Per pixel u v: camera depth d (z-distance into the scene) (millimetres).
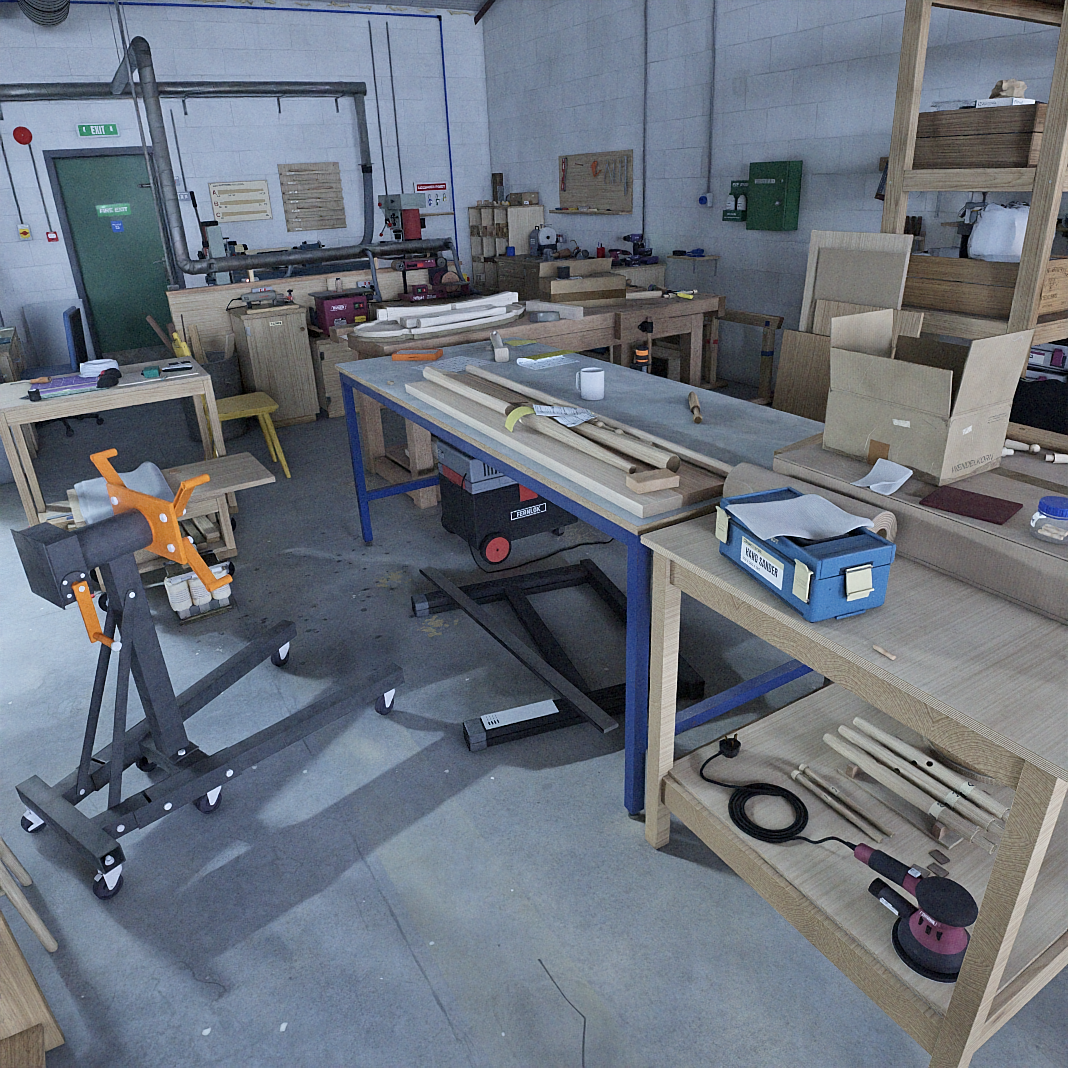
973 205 2985
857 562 1272
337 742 2418
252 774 2296
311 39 7522
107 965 1721
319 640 2973
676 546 1600
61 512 3836
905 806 1726
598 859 1958
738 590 1427
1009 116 2376
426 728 2465
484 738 2343
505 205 8220
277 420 5668
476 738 2333
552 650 2738
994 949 1140
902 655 1209
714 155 5962
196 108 7230
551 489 2005
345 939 1771
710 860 1938
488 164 8883
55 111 6681
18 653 2964
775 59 5259
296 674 2769
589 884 1888
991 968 1152
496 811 2125
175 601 3095
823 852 1632
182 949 1756
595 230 7501
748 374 6236
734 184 5856
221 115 7357
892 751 1858
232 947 1759
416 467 4050
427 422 2640
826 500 1452
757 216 5565
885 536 1478
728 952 1700
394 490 3701
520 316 4303
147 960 1731
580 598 3189
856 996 1589
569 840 2019
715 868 1914
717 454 2096
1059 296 2613
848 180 5022
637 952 1712
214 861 1995
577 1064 1491
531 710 2414
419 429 3975
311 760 2345
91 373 3667
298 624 3089
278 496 4401
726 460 2050
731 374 6401
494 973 1679
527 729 2391
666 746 1850
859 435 1675
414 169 8476
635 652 1843
